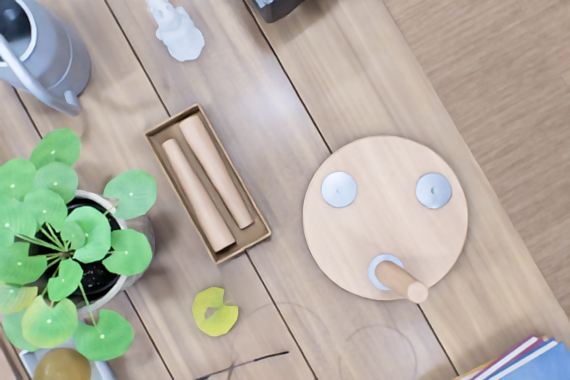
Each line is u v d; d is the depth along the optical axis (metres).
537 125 1.455
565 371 0.612
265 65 0.697
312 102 0.694
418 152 0.673
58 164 0.513
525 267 0.683
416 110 0.693
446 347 0.679
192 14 0.701
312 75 0.696
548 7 1.470
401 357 0.679
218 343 0.681
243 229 0.683
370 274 0.664
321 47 0.698
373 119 0.693
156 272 0.685
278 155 0.692
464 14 1.470
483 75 1.462
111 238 0.510
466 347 0.679
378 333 0.681
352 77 0.696
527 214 1.444
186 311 0.683
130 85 0.696
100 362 0.660
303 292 0.683
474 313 0.681
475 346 0.679
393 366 0.679
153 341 0.687
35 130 0.695
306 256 0.686
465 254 0.685
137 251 0.511
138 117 0.694
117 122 0.694
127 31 0.700
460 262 0.684
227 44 0.699
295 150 0.692
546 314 0.681
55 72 0.611
